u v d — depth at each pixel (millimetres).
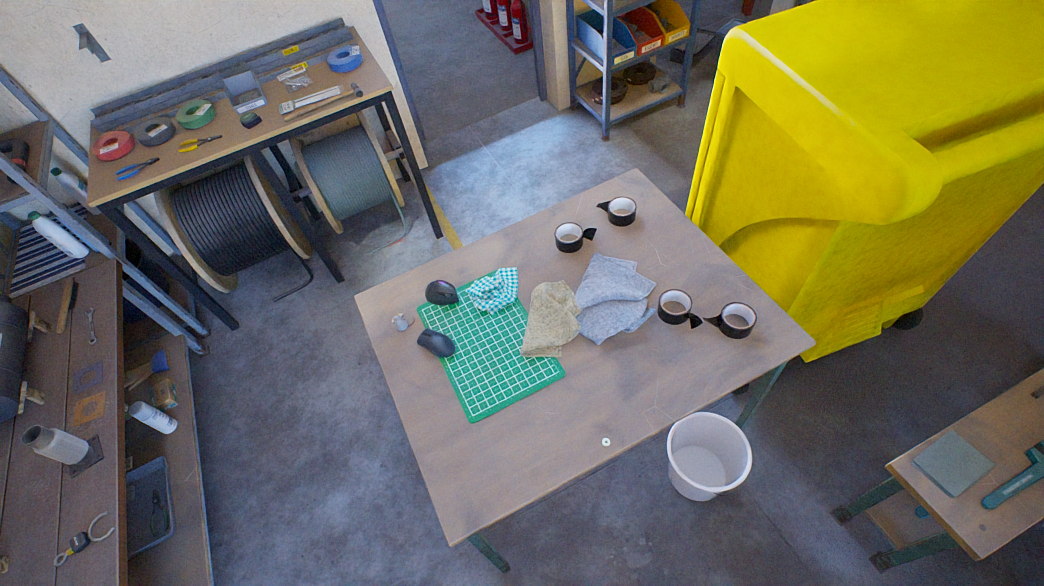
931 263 1742
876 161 1067
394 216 3018
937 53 1187
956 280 2302
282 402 2399
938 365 2094
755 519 1861
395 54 2894
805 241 1414
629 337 1465
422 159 3186
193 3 2138
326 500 2108
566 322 1475
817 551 1780
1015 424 1406
